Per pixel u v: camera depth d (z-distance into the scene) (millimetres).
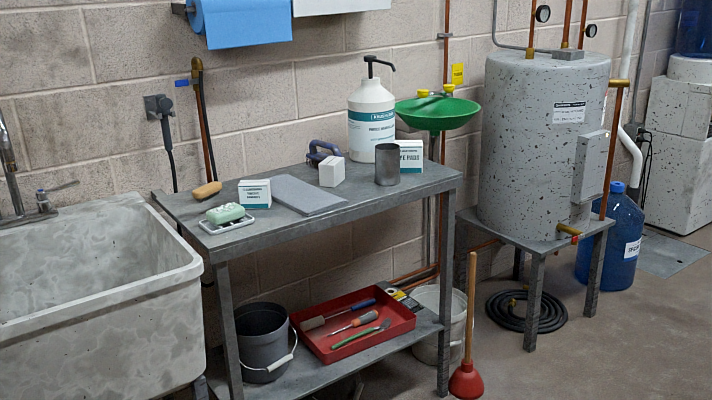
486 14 2321
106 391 1249
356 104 1807
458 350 2256
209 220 1436
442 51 2244
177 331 1302
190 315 1308
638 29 2973
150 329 1260
